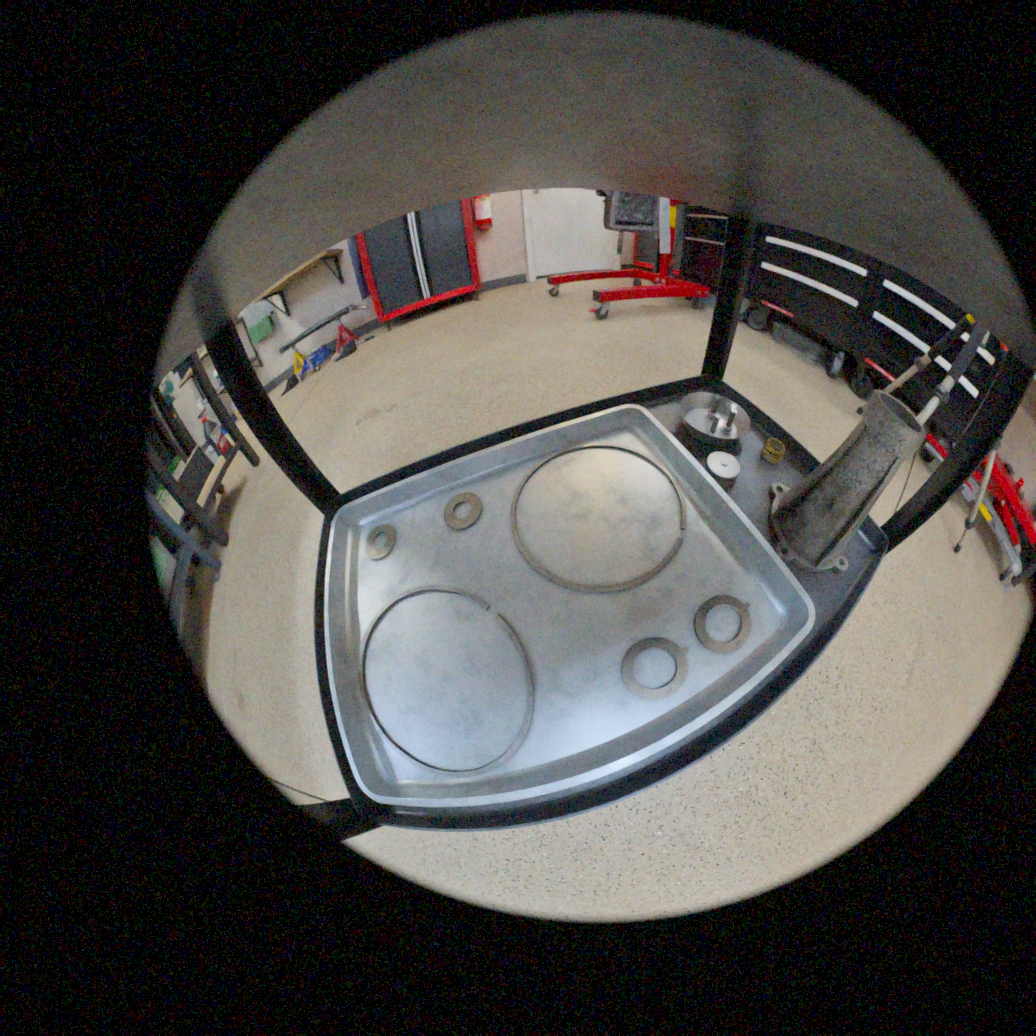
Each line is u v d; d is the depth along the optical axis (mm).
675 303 1564
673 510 315
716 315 394
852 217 74
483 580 255
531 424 387
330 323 1438
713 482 305
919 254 53
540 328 1186
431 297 1575
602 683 190
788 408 760
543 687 186
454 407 753
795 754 178
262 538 378
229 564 268
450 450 347
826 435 675
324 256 891
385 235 1037
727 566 264
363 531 281
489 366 927
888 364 656
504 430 371
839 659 273
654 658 205
